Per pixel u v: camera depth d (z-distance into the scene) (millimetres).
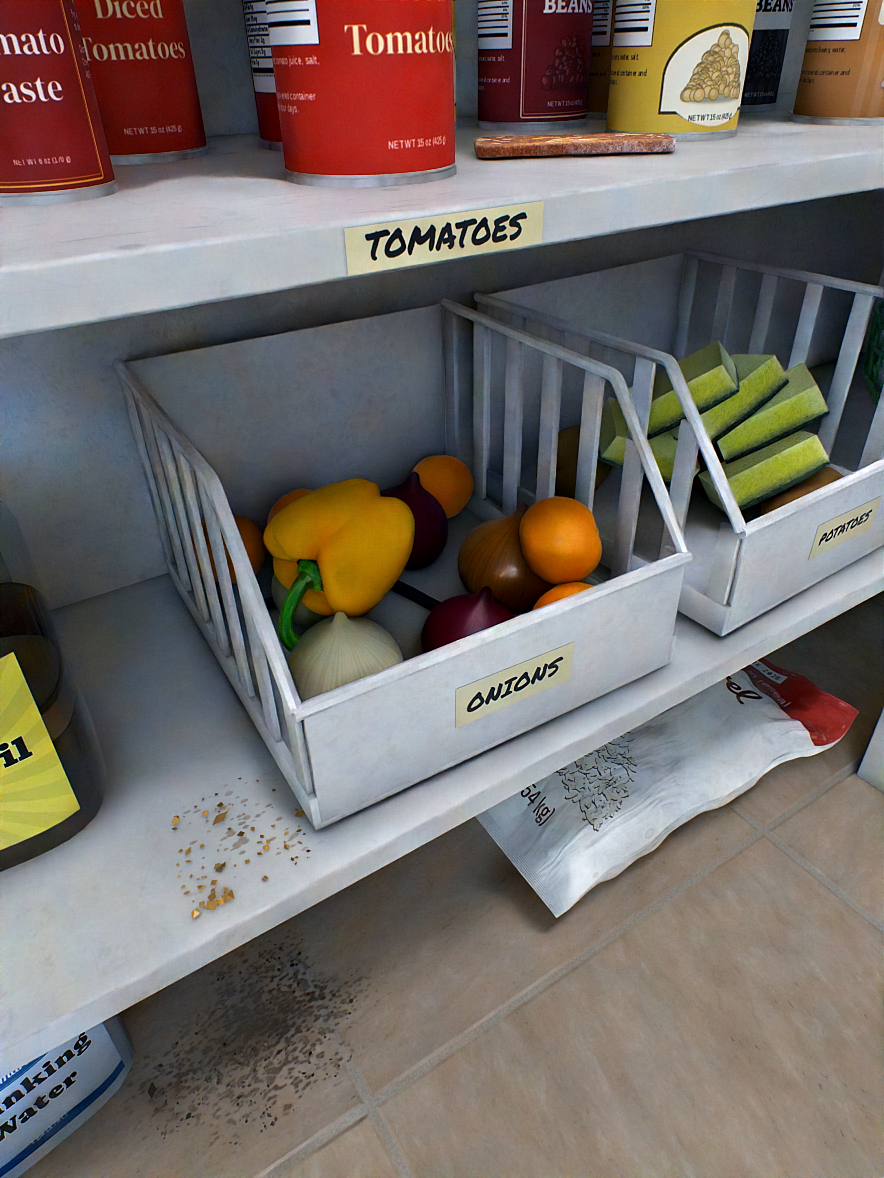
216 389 590
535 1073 617
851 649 1034
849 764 871
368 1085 612
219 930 398
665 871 764
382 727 424
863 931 708
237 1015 659
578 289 732
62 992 373
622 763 755
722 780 766
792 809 822
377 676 406
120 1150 580
